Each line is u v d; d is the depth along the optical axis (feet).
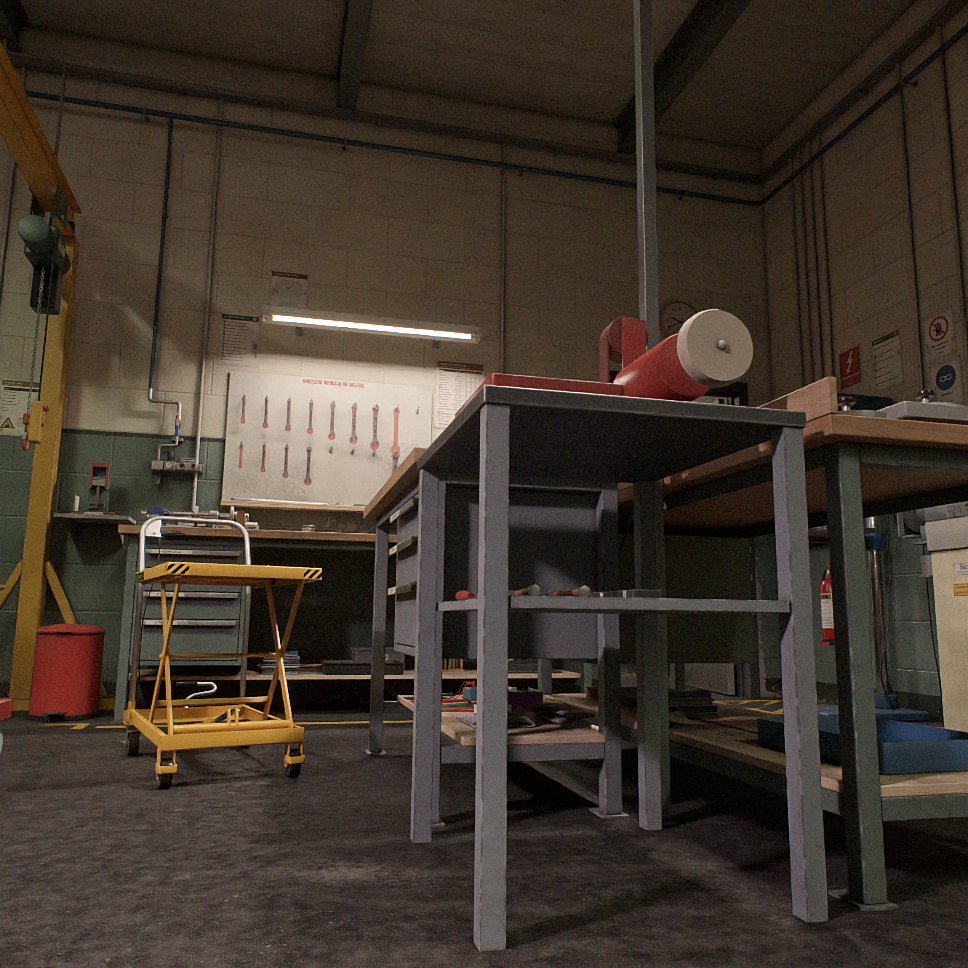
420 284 16.855
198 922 4.241
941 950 3.994
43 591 13.912
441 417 16.519
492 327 17.104
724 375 5.020
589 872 5.166
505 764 4.076
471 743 6.448
